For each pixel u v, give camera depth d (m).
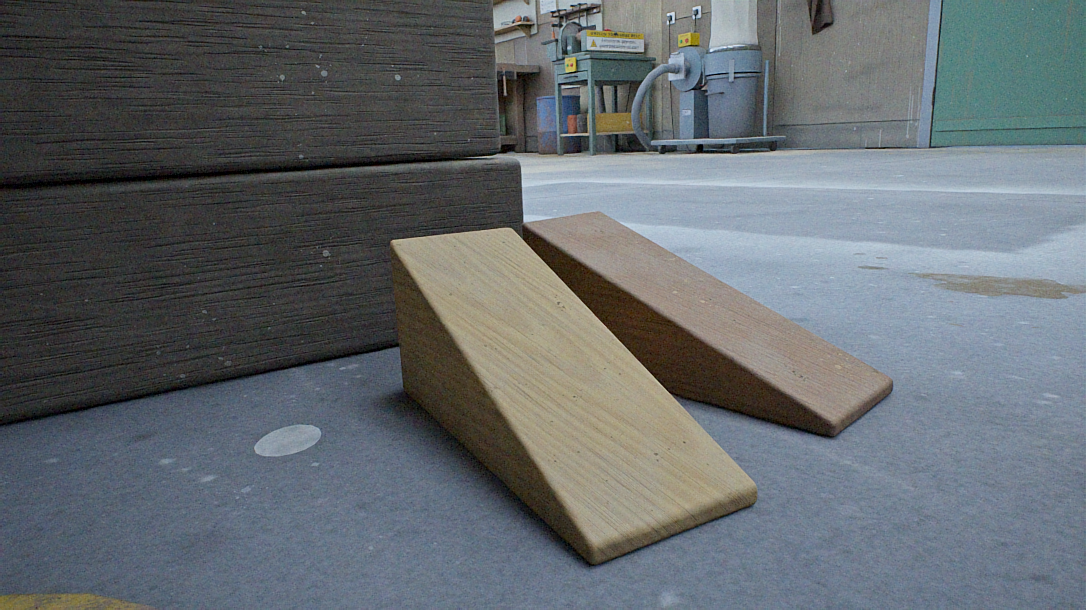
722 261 0.891
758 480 0.334
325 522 0.314
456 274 0.426
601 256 0.493
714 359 0.418
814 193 1.724
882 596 0.249
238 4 0.464
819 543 0.282
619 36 5.635
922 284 0.720
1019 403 0.411
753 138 4.612
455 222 0.582
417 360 0.434
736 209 1.455
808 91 4.718
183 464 0.378
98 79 0.427
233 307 0.500
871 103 4.376
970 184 1.784
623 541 0.276
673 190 1.985
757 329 0.448
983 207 1.316
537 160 4.988
